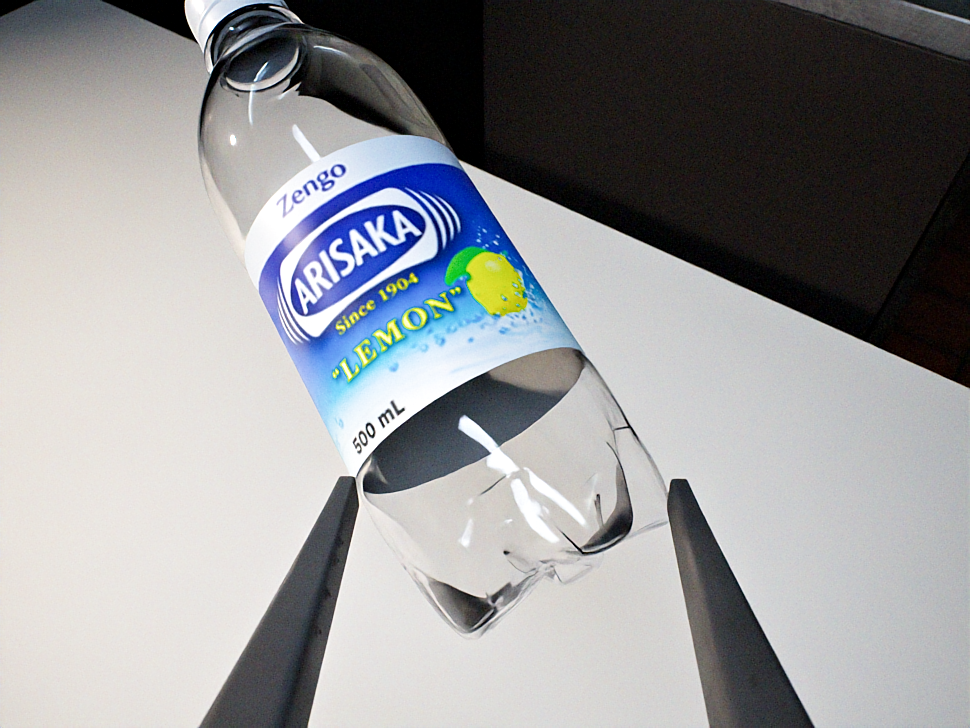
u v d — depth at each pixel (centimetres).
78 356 59.4
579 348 20.3
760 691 13.9
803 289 93.4
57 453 54.1
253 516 51.1
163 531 50.5
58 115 78.7
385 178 20.1
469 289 19.0
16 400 56.9
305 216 20.0
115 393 57.3
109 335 60.7
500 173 112.5
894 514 51.2
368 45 128.3
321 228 19.8
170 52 86.0
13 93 81.1
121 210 69.8
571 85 94.8
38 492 52.2
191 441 54.7
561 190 107.3
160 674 44.9
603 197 103.4
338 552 17.4
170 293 63.5
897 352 161.3
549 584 48.2
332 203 19.8
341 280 19.3
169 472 53.2
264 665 14.6
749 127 84.1
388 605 47.4
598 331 60.9
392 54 134.2
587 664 45.2
